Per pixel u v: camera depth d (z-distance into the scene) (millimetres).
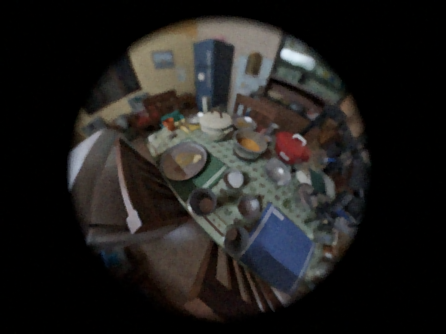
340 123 184
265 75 1092
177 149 443
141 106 1400
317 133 871
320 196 326
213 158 424
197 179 358
